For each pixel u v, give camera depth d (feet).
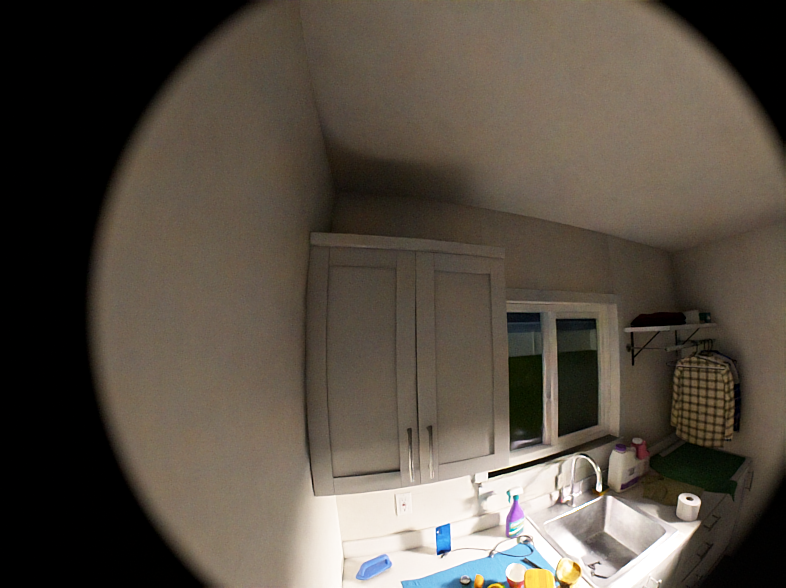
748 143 1.781
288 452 1.517
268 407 1.286
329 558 2.039
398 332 2.367
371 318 2.322
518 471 3.759
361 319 2.290
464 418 2.520
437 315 2.537
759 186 2.449
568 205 3.872
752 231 3.908
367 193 3.429
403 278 2.433
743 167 2.188
